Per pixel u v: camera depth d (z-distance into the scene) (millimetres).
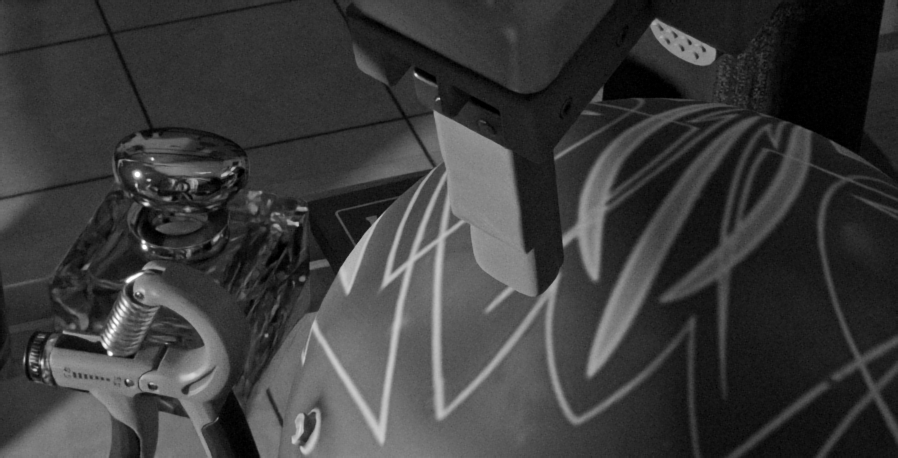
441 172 698
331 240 1013
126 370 825
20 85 2704
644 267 616
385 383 630
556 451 594
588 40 418
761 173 655
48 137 2618
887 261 646
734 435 594
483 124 441
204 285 802
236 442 838
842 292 626
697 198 637
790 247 629
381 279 660
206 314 797
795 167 665
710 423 594
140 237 913
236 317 807
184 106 2675
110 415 846
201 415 829
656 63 968
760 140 678
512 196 463
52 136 2620
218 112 2667
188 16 2837
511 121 420
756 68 941
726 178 648
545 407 599
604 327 606
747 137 677
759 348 605
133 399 836
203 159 895
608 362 600
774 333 608
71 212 2502
